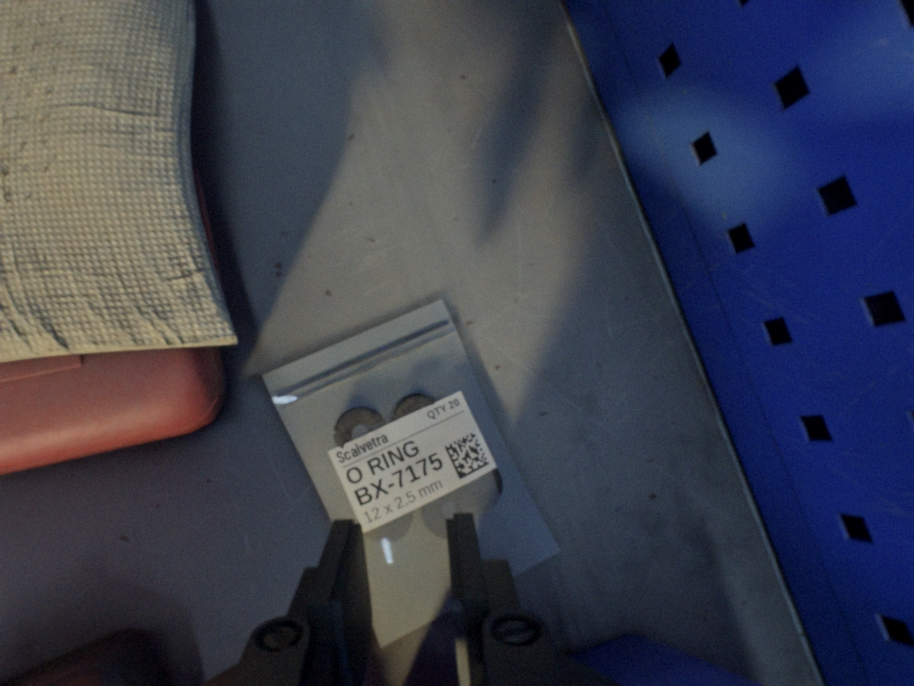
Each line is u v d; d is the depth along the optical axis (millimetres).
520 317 245
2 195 157
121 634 193
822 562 221
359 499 215
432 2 260
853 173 169
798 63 175
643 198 255
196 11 244
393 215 243
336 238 239
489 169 252
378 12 256
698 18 203
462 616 111
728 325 230
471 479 220
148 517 213
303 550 219
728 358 235
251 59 245
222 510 217
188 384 165
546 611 229
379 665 217
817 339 196
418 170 248
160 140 166
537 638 102
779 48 179
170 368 164
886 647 205
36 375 158
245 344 227
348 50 251
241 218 234
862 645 214
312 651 108
